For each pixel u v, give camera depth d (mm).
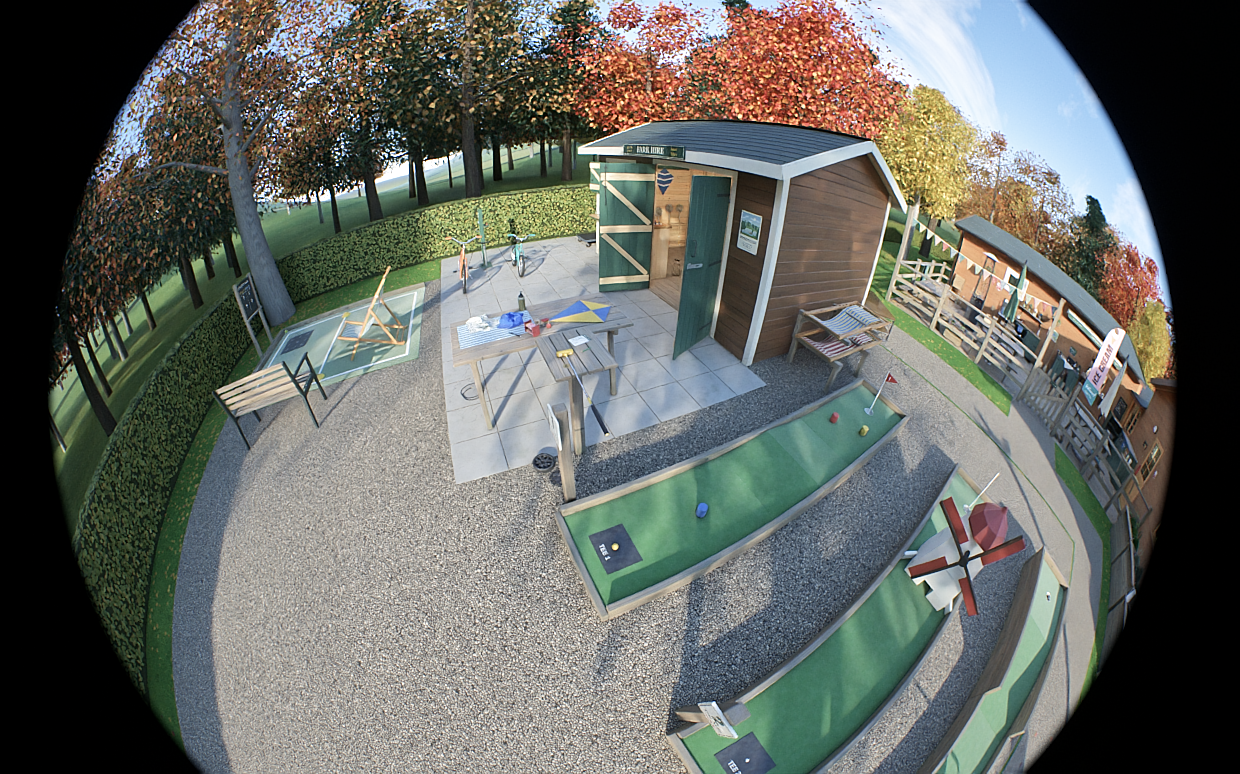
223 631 887
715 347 4137
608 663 1549
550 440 2924
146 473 1095
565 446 1970
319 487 2285
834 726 963
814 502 2319
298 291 5600
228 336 3540
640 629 1723
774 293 3367
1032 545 1384
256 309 3665
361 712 995
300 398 3200
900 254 5462
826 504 2366
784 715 1112
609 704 1343
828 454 2625
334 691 1035
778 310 3554
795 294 3531
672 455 2821
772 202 2793
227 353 3492
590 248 7238
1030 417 2998
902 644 1246
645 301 5089
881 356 4200
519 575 1977
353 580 1726
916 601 1458
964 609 1304
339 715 910
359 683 1155
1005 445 2601
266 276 4322
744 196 3085
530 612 1783
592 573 1916
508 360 3840
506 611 1771
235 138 2264
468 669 1432
